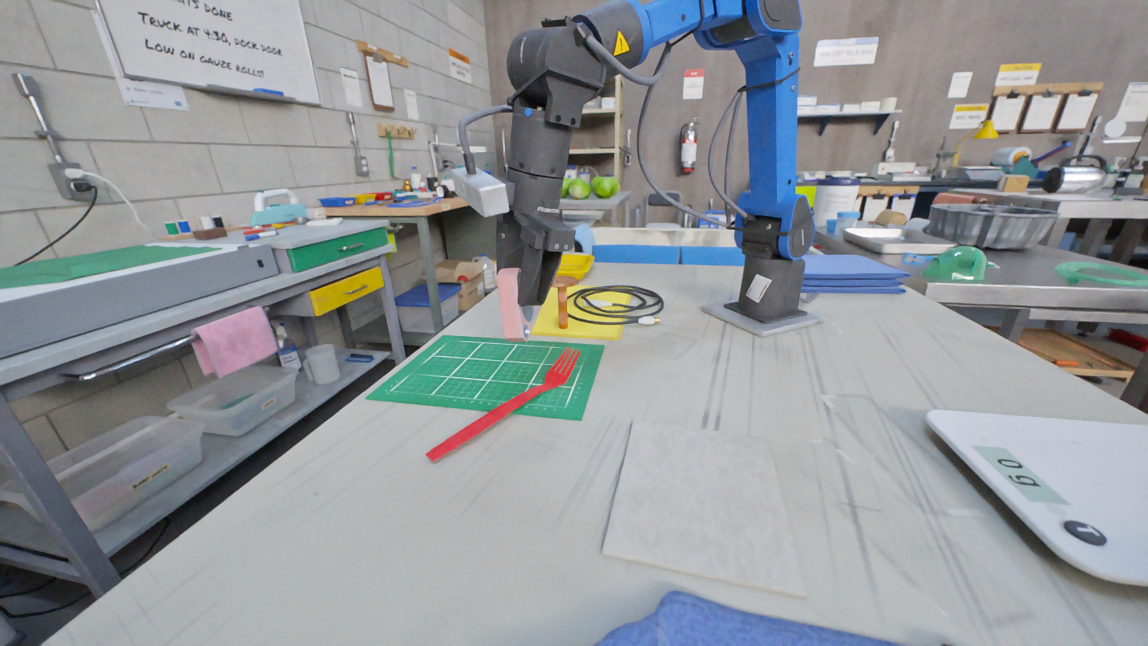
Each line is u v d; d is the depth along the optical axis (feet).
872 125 12.646
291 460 1.162
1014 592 0.766
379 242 6.107
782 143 1.690
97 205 4.476
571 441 1.218
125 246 4.731
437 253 11.560
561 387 1.496
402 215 6.686
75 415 4.384
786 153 1.721
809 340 1.851
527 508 0.985
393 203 7.435
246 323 3.919
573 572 0.829
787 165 1.749
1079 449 1.046
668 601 0.746
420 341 7.672
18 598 3.672
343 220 6.328
